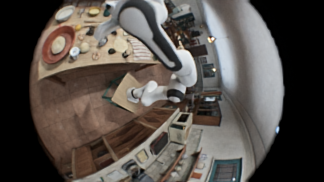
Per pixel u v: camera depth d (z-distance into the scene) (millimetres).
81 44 326
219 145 845
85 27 324
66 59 260
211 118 1512
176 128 1250
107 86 1303
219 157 595
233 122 1170
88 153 529
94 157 552
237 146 519
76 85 785
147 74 2230
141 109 1986
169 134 1426
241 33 534
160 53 182
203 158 686
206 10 1860
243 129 735
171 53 174
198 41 4971
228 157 466
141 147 825
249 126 585
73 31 202
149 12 86
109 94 1332
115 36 643
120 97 794
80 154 425
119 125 1436
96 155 641
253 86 636
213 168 475
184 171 643
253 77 607
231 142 712
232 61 1754
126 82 865
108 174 346
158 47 164
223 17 897
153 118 1652
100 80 1183
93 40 449
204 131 1443
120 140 987
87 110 934
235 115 1347
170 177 589
